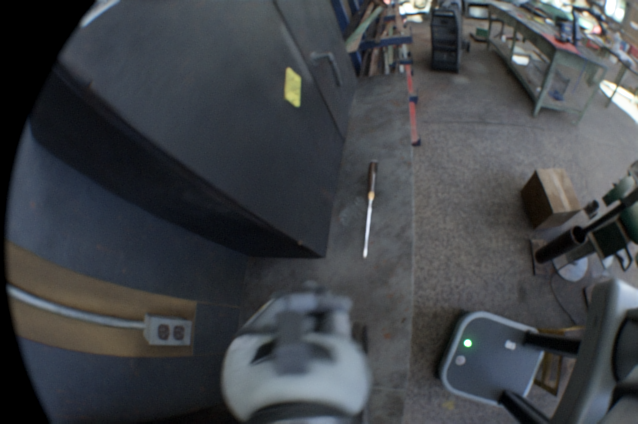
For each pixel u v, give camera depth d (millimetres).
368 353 442
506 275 1261
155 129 117
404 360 420
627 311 189
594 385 185
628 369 139
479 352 943
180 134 148
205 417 308
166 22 66
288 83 320
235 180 241
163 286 315
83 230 133
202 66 144
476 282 1299
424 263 1418
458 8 1391
